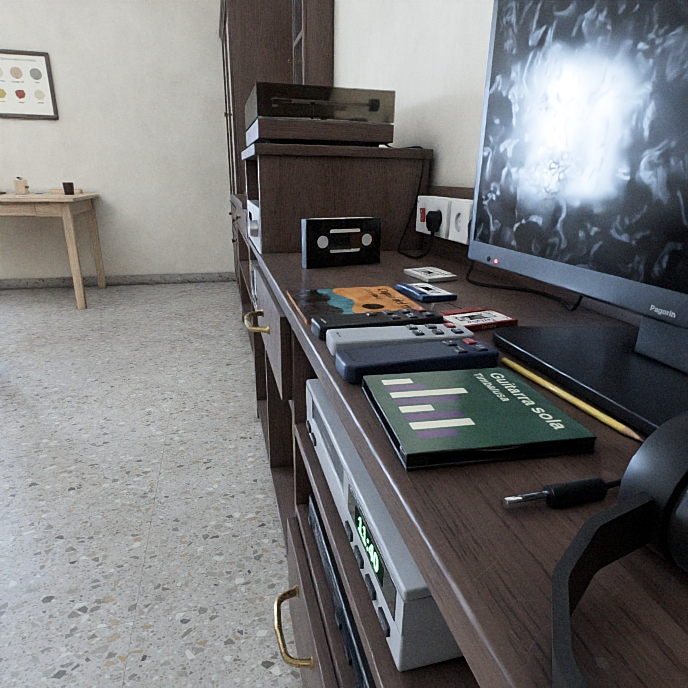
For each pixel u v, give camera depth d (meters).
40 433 1.746
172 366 2.373
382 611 0.435
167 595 1.085
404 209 1.274
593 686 0.188
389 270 1.021
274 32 2.686
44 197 3.054
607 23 0.475
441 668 0.420
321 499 0.637
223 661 0.940
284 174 1.169
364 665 0.537
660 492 0.225
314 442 0.717
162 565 1.168
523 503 0.283
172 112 3.765
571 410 0.414
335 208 1.227
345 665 0.596
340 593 0.630
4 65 3.403
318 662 0.624
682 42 0.402
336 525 0.590
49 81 3.488
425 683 0.407
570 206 0.541
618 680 0.191
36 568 1.152
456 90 1.129
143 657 0.945
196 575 1.140
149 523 1.307
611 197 0.485
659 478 0.227
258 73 2.730
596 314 0.712
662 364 0.477
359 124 1.209
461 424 0.358
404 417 0.367
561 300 0.768
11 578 1.123
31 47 3.416
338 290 0.808
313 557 0.764
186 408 1.951
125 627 1.007
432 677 0.412
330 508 0.620
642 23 0.437
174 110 3.764
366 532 0.470
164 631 1.000
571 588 0.203
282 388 0.827
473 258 0.755
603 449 0.354
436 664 0.423
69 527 1.287
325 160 1.183
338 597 0.633
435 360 0.476
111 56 3.551
